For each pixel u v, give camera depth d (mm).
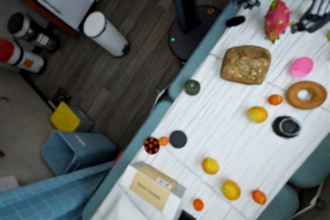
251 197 520
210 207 557
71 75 2073
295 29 358
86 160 1269
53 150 1327
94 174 1080
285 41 558
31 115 1637
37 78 2309
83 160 1233
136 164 608
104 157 1504
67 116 1659
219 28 653
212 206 555
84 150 1218
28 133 1388
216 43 644
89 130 1821
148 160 666
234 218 527
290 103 506
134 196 662
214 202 555
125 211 612
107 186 718
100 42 1550
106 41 1551
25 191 682
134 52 1773
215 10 1239
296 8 563
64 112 1683
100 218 687
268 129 533
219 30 651
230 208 535
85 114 1865
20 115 1534
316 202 472
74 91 2006
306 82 491
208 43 659
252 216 511
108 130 1727
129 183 559
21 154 1163
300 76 507
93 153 1301
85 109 1893
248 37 604
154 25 1736
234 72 537
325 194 518
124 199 647
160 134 666
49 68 2252
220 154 572
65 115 1671
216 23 662
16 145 1206
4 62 1953
